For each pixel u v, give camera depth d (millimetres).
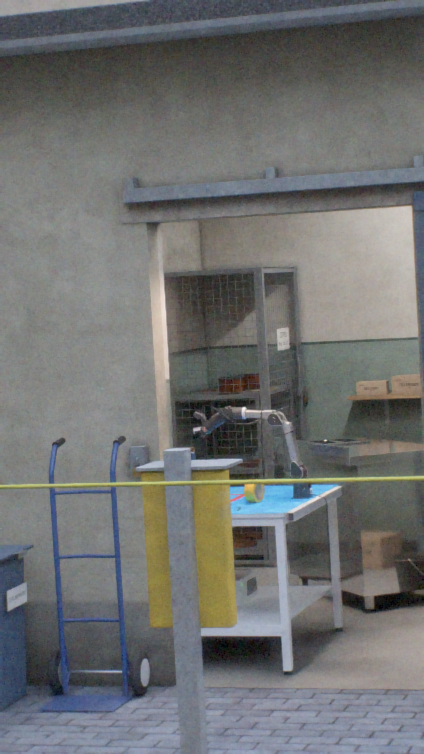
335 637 9032
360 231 12007
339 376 12112
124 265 8063
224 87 7875
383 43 7658
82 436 8175
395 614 9555
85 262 8117
